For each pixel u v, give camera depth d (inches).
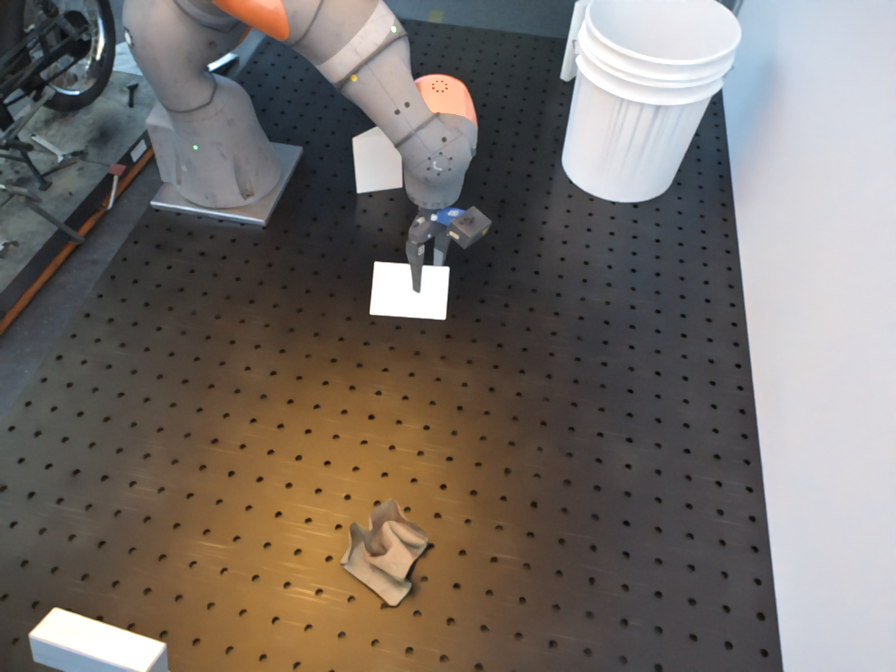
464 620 37.64
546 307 51.63
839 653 31.59
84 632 17.92
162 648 17.86
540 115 66.67
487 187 59.94
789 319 43.68
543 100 68.24
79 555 39.36
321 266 53.70
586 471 43.35
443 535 40.58
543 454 44.02
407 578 38.98
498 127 65.33
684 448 44.52
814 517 36.08
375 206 58.11
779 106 52.48
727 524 41.39
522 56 73.15
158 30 44.76
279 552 39.73
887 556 29.33
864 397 33.35
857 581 31.19
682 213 58.48
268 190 57.56
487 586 38.80
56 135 110.35
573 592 38.71
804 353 40.69
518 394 47.17
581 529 40.99
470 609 38.01
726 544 40.63
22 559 39.15
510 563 39.64
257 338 49.23
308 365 47.88
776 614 38.22
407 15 147.94
